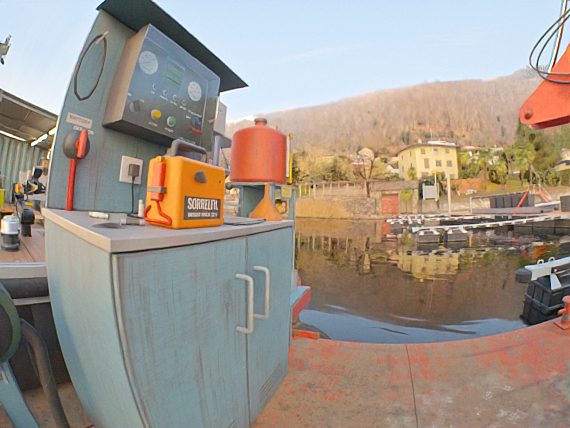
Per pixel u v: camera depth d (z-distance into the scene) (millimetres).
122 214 609
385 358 933
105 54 544
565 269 1283
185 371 316
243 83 1117
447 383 596
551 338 491
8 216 516
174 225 424
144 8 572
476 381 526
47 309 460
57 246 349
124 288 254
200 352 367
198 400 319
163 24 663
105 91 588
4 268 327
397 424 450
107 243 247
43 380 160
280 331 758
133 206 662
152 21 639
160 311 305
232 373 449
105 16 541
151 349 266
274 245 753
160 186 436
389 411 534
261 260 659
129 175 664
